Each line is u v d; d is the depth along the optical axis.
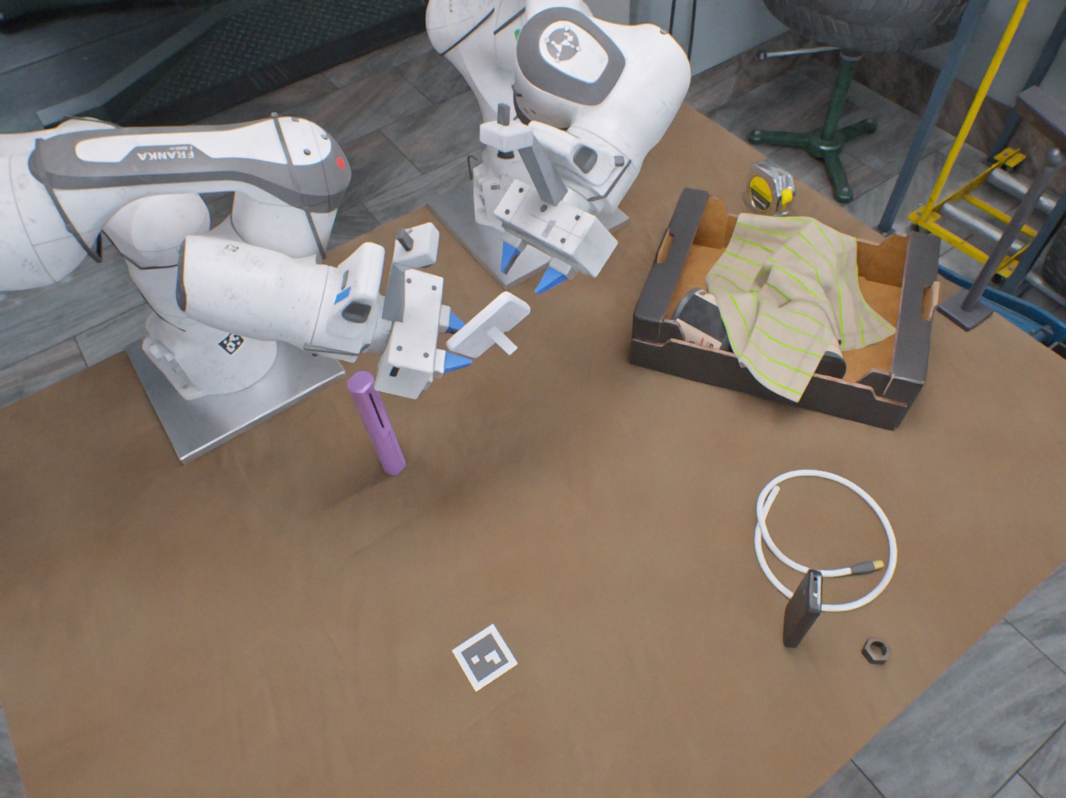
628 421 1.114
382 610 0.964
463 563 0.996
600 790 0.833
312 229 0.729
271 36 3.193
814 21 2.049
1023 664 1.641
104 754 0.879
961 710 1.593
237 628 0.959
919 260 1.117
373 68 3.129
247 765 0.865
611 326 1.223
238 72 3.101
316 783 0.850
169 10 3.450
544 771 0.847
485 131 0.686
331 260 1.342
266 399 1.147
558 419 1.122
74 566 1.019
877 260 1.208
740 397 1.130
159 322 1.114
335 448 1.110
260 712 0.898
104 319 2.367
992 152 2.571
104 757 0.877
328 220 0.745
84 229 0.643
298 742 0.877
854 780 1.526
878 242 1.306
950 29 2.014
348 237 2.536
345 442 1.116
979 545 0.978
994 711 1.589
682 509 1.027
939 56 2.603
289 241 0.735
